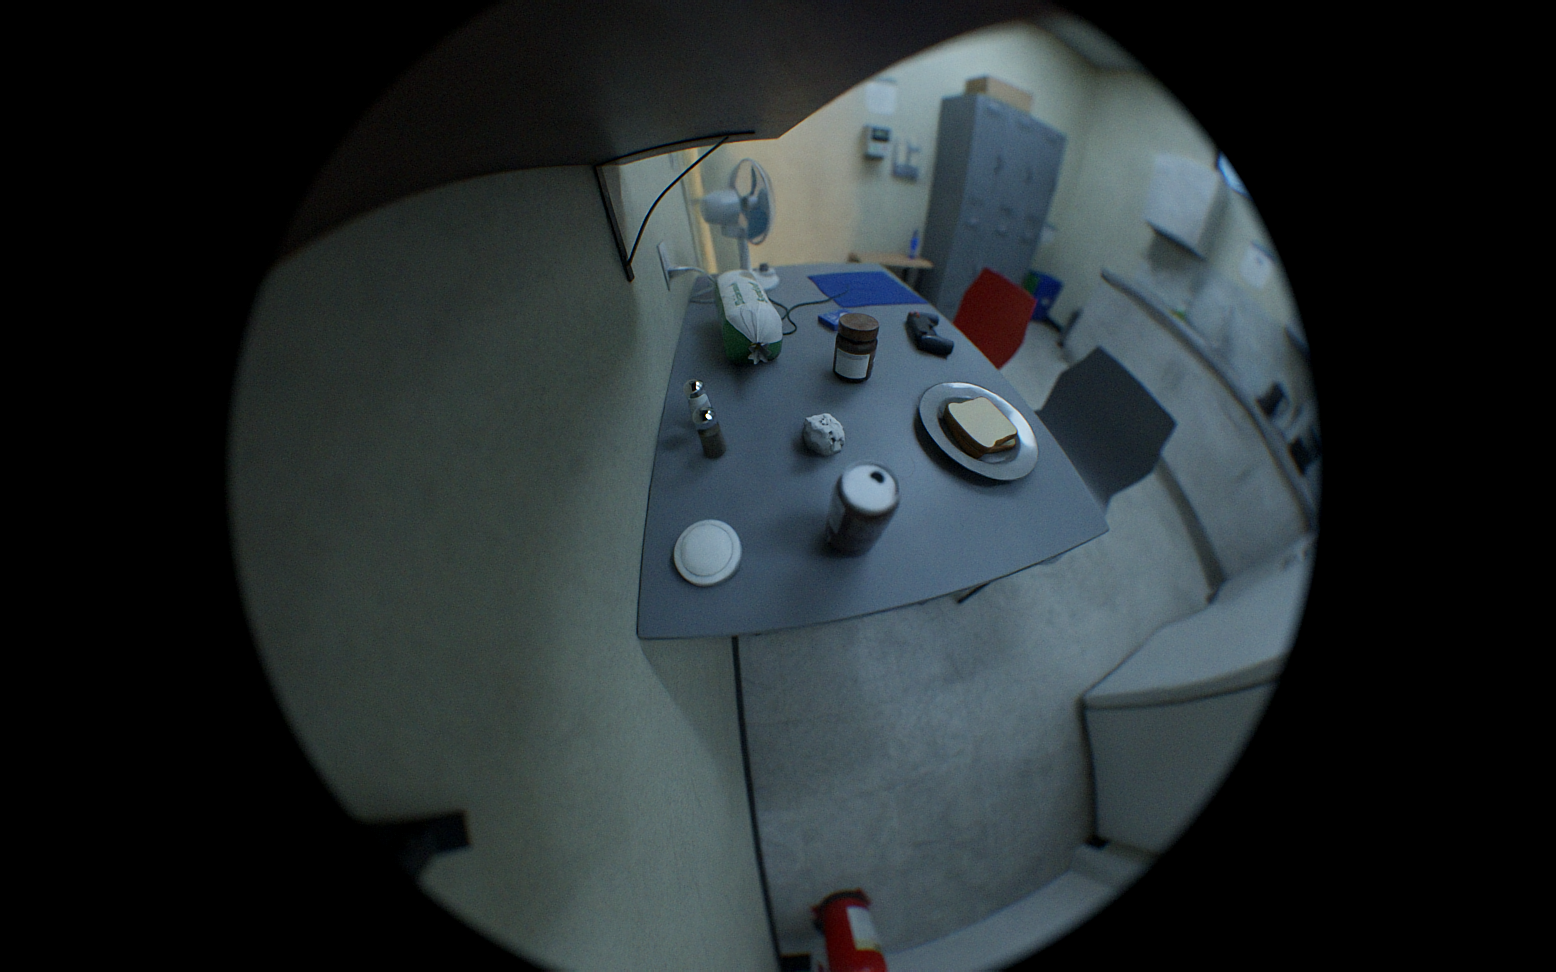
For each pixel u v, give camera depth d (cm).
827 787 60.5
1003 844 34.0
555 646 17.2
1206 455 64.8
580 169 21.3
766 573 33.6
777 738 71.4
